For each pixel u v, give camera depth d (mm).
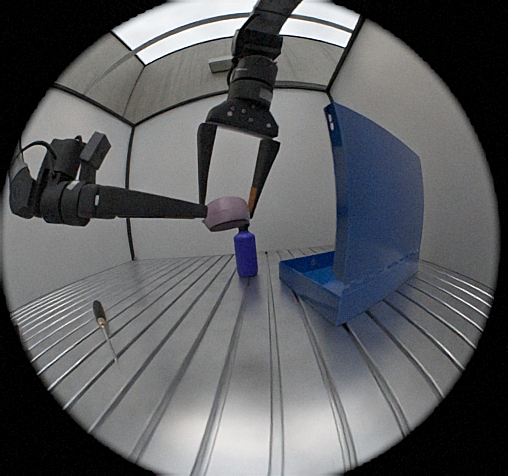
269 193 740
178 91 1279
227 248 791
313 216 736
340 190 157
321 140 676
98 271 550
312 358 137
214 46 1086
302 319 219
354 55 199
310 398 83
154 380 103
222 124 162
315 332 182
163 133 734
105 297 299
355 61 229
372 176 149
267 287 363
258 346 174
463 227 103
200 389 104
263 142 203
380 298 200
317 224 739
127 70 836
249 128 172
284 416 69
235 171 738
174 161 753
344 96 487
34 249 154
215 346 177
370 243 169
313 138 679
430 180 212
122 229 769
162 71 1202
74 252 403
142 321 223
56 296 212
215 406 87
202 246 801
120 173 717
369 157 142
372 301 194
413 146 237
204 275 491
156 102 1310
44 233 218
